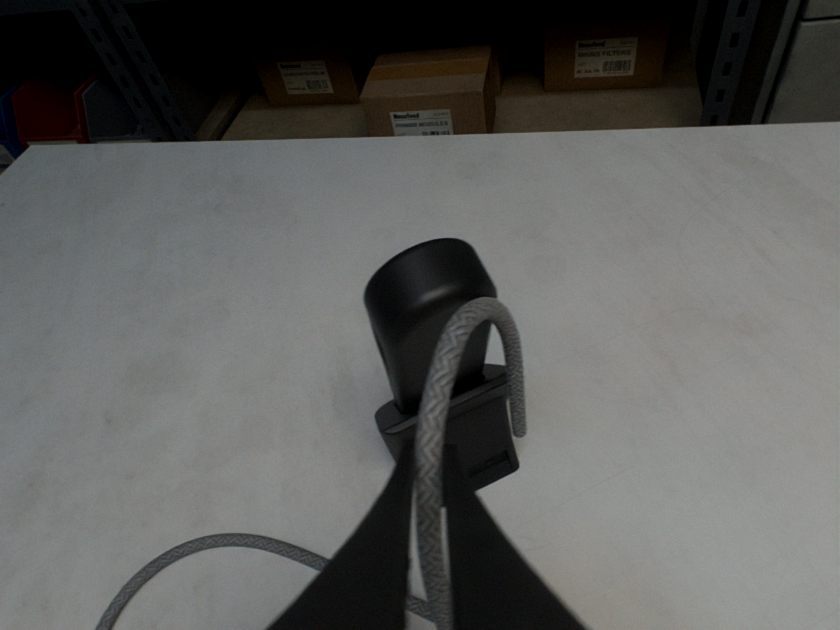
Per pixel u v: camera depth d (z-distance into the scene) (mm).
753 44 821
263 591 316
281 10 1294
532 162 517
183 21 1359
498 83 1061
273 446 373
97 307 488
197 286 484
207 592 321
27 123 1158
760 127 495
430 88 905
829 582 277
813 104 764
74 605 329
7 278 533
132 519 357
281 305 454
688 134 505
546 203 479
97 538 353
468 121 925
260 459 369
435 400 151
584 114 1000
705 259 414
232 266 493
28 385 443
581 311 402
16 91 1138
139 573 327
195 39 1328
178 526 349
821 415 328
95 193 601
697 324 380
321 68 1105
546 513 318
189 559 335
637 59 985
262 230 518
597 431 344
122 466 383
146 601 324
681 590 284
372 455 358
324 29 1107
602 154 508
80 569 342
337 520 335
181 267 503
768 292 387
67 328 477
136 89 963
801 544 289
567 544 306
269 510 346
